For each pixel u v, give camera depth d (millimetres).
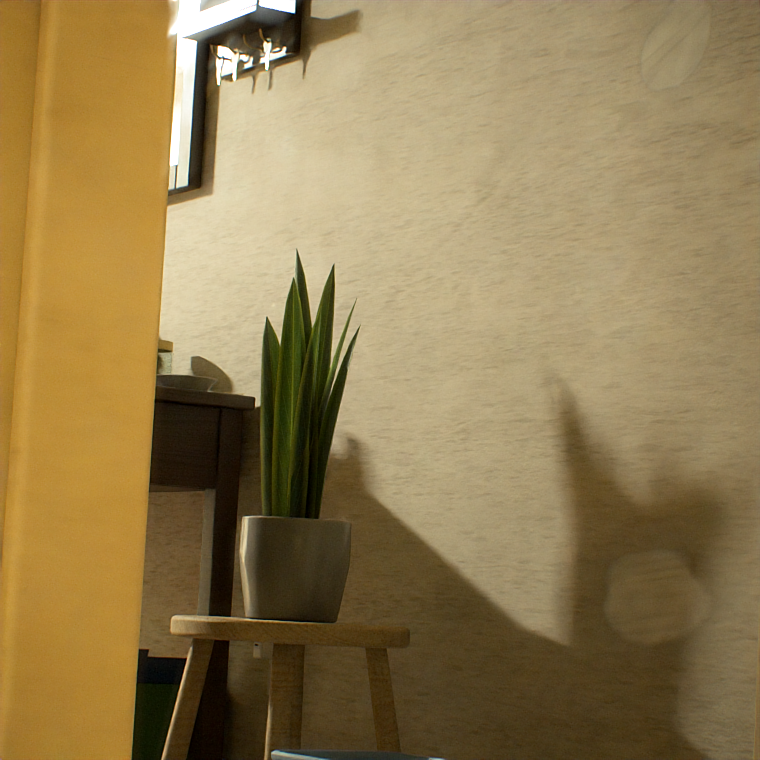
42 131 864
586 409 2838
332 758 2705
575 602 2818
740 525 2585
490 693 2945
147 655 3432
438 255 3144
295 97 3512
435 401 3115
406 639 2972
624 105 2836
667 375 2716
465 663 2997
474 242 3076
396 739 2984
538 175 2971
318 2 3483
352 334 3308
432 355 3132
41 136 864
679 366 2700
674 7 2773
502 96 3055
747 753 2538
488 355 3023
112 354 874
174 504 3705
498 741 2920
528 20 3023
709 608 2613
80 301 867
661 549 2693
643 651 2702
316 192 3432
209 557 3463
